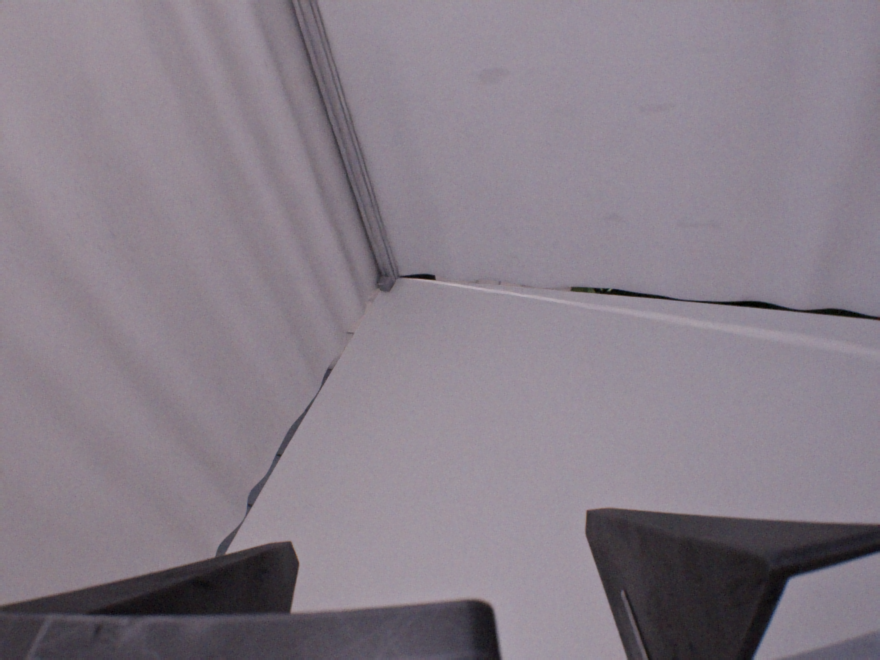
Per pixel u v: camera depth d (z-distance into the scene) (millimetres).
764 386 634
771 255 678
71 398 426
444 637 51
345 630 52
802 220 623
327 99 698
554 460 622
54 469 414
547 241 776
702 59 535
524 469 622
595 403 668
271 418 691
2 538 366
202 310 561
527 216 756
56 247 404
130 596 73
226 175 565
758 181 611
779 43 499
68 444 421
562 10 555
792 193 609
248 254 607
